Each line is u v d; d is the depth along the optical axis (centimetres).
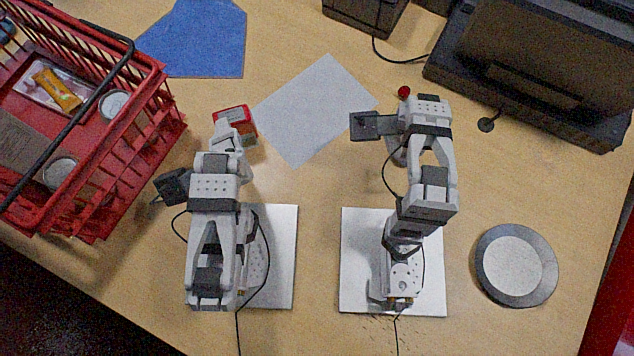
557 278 66.2
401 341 64.9
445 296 65.4
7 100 78.2
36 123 76.6
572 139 74.4
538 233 68.5
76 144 75.3
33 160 64.8
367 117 59.7
